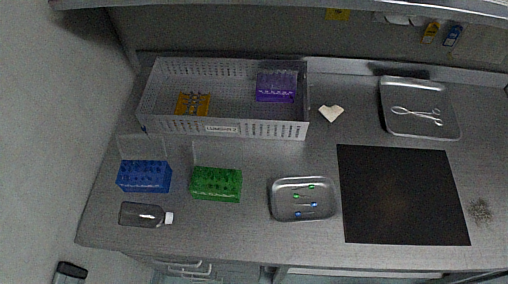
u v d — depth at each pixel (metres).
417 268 0.663
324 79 1.012
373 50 0.941
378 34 0.885
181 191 0.791
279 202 0.763
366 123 0.903
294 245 0.705
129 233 0.729
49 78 0.661
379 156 0.832
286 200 0.765
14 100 0.559
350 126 0.898
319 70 1.018
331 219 0.712
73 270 0.756
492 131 0.878
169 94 0.984
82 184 0.827
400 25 0.847
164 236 0.724
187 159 0.846
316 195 0.771
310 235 0.718
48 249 0.681
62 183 0.736
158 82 0.981
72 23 0.724
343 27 0.878
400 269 0.665
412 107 0.931
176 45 0.993
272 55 0.978
